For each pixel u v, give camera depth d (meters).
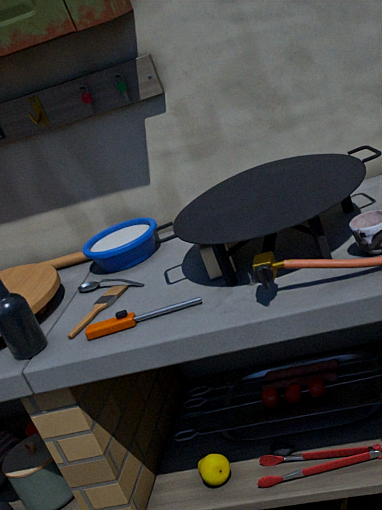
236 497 1.440
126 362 1.231
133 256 1.552
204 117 1.572
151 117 1.589
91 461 1.393
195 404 1.753
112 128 1.614
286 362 1.825
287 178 1.288
